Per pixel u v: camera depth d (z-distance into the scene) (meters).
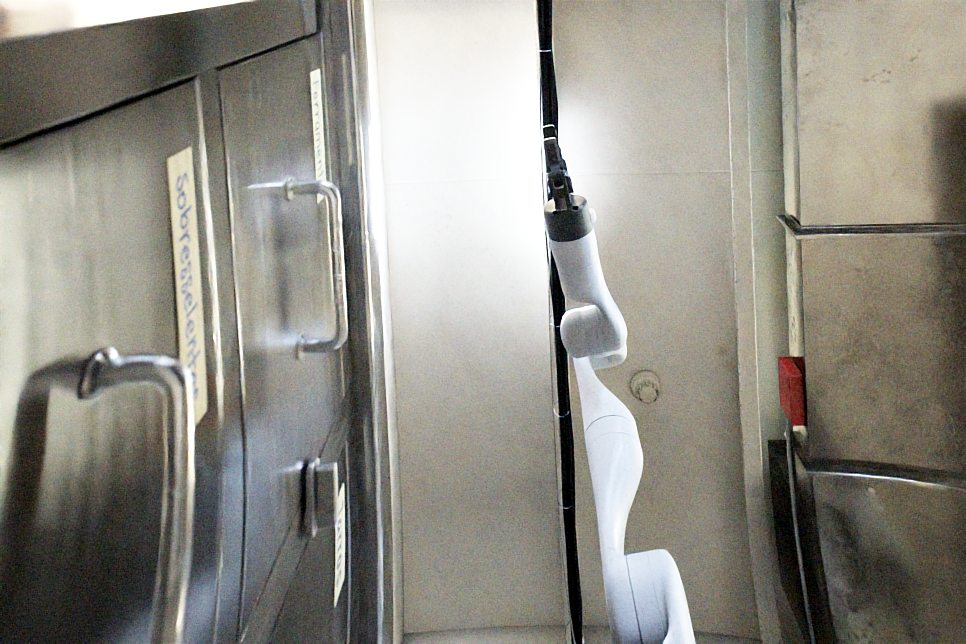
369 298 0.664
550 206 1.068
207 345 0.398
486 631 2.412
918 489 1.972
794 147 1.928
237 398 0.433
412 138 2.287
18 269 0.264
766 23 2.224
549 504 2.386
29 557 0.287
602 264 2.308
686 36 2.234
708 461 2.358
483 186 2.295
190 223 0.381
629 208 2.289
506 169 2.288
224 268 0.420
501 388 2.355
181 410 0.303
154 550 0.358
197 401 0.385
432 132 2.283
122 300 0.322
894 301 1.930
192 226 0.383
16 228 0.263
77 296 0.294
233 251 0.434
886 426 1.961
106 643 0.337
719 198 2.279
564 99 2.262
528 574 2.407
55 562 0.299
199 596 0.402
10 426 0.267
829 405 1.961
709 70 2.242
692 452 2.357
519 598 2.414
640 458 1.117
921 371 1.945
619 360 1.317
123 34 0.329
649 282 2.310
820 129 1.893
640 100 2.256
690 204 2.283
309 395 0.560
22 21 0.351
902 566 1.990
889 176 1.900
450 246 2.316
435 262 2.322
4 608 0.282
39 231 0.273
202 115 0.400
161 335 0.353
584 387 1.231
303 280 0.555
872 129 1.890
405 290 2.333
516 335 2.337
